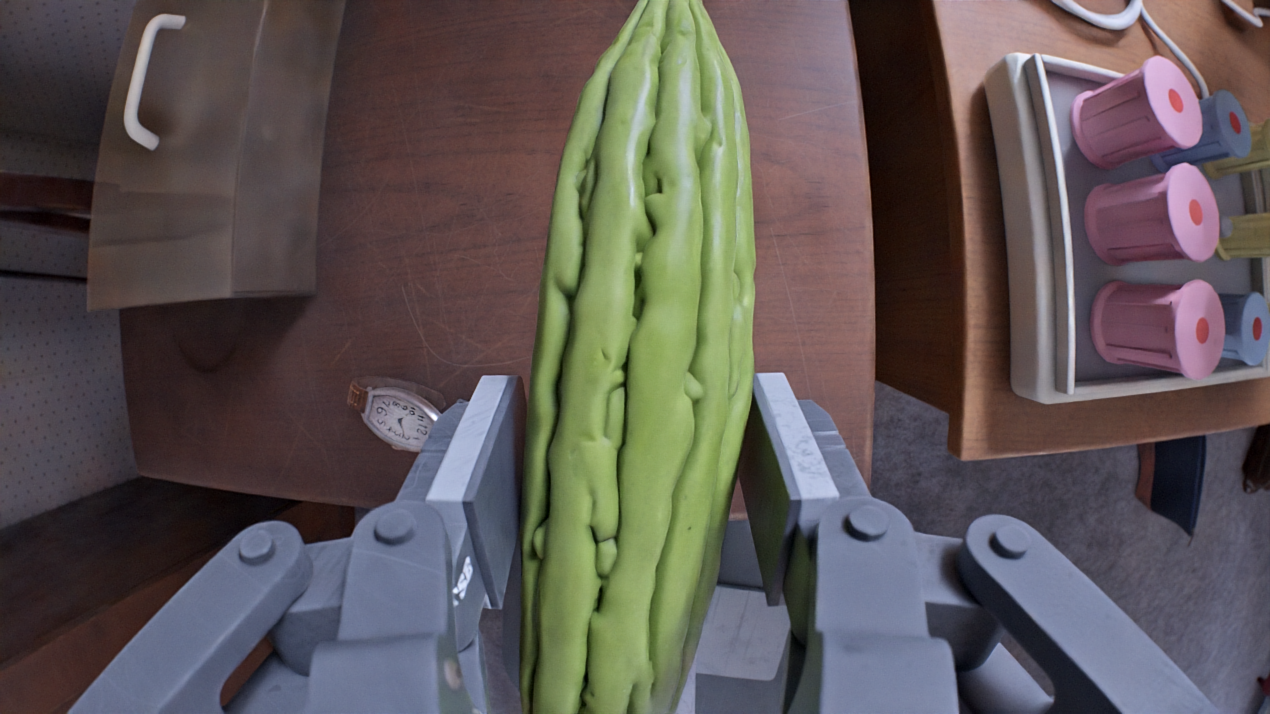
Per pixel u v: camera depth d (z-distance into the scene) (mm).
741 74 256
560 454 83
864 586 55
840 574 57
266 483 309
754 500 93
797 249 265
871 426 273
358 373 292
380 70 271
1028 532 59
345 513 1004
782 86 255
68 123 575
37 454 622
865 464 275
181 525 700
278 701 55
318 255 287
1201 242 140
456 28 264
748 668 733
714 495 89
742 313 88
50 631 311
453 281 281
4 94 354
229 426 307
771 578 78
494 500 80
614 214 79
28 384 607
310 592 57
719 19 253
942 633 59
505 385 95
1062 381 205
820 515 65
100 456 815
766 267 267
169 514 737
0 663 214
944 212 297
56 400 690
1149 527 947
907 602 52
